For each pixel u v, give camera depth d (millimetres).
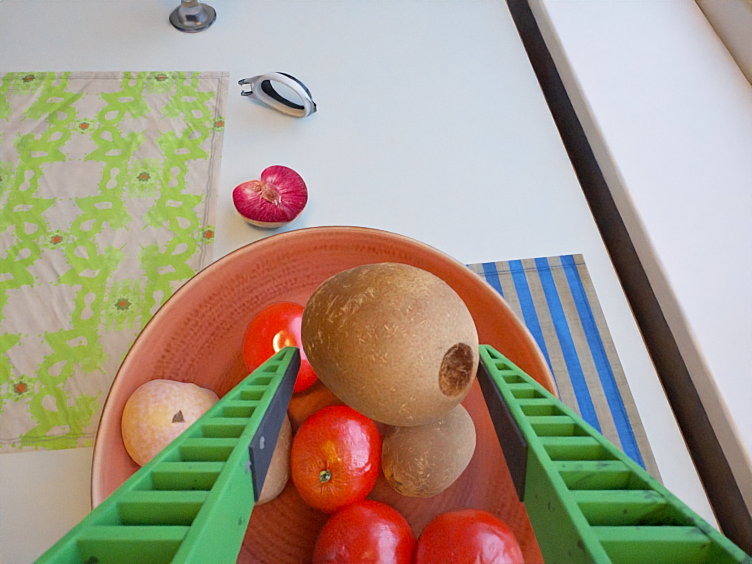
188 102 442
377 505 257
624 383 351
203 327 320
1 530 290
